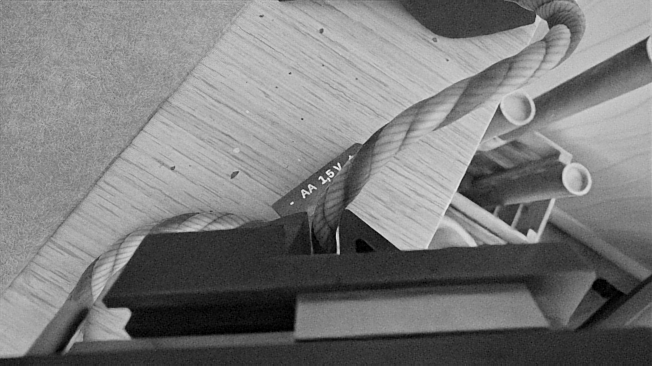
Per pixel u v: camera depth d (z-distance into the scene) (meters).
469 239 0.628
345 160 0.138
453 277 0.054
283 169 0.147
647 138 0.598
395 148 0.084
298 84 0.155
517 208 0.739
